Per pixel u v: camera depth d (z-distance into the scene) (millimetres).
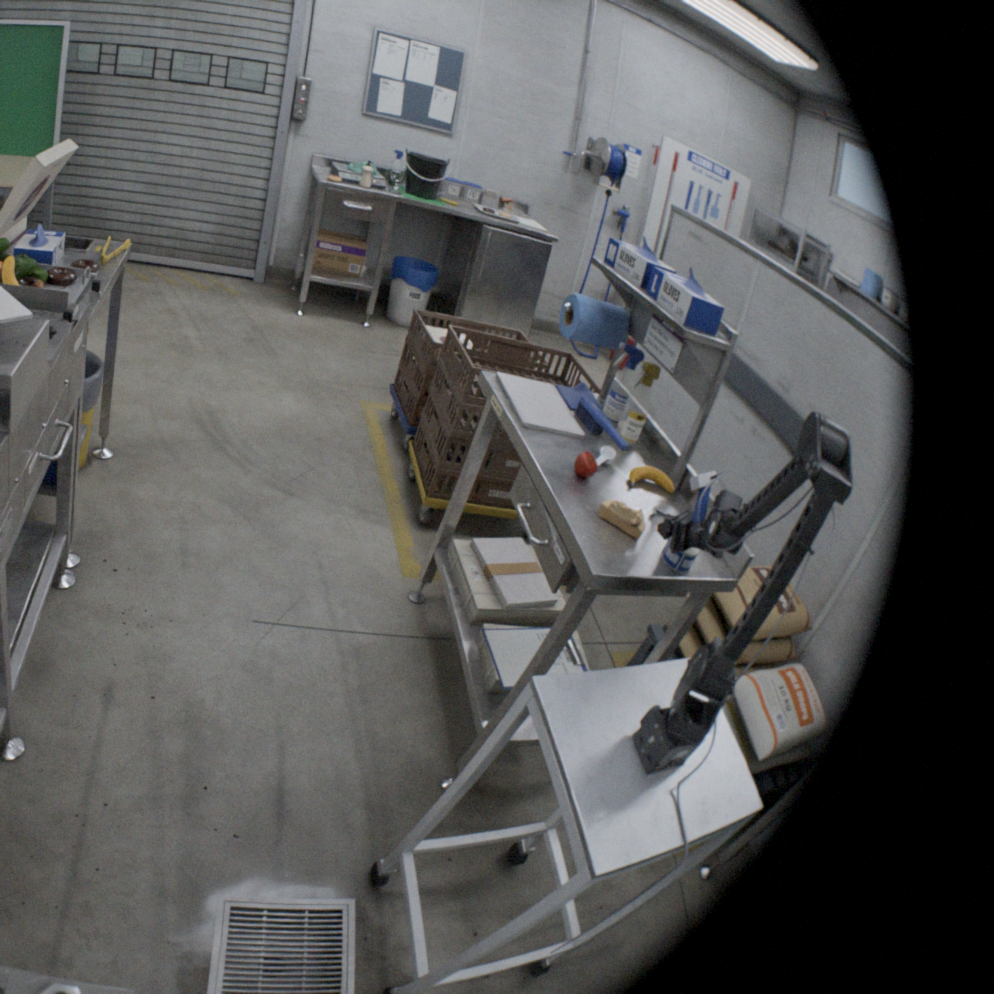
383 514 2677
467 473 1979
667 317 1285
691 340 1235
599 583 1120
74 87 4480
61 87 4148
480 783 1561
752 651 1429
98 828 1428
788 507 1700
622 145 3909
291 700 1841
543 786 1525
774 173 3801
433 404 2652
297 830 1454
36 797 1485
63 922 1183
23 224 2411
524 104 4126
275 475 2850
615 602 2239
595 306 1700
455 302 4405
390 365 3964
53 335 1513
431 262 4803
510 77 4053
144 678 1876
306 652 2012
